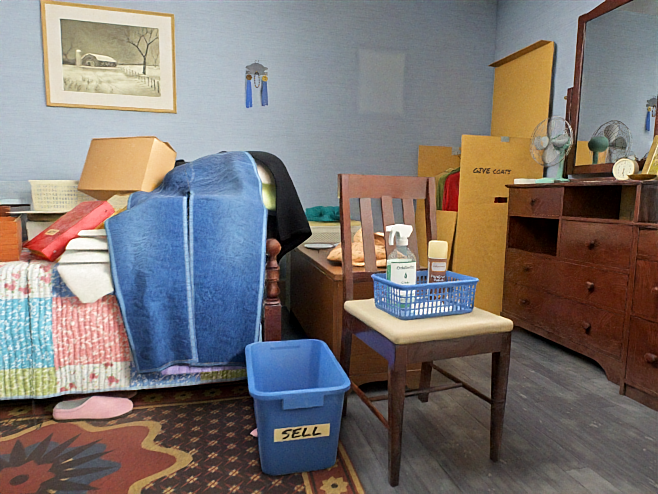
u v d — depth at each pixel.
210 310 1.560
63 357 1.516
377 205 3.317
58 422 1.526
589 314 2.074
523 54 3.003
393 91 3.244
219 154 1.878
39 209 2.083
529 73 2.949
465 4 3.304
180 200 1.551
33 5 2.630
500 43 3.337
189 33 2.858
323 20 3.060
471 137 2.671
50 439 1.424
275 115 3.054
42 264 1.529
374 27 3.154
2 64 2.626
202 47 2.888
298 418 1.232
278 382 1.614
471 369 2.076
